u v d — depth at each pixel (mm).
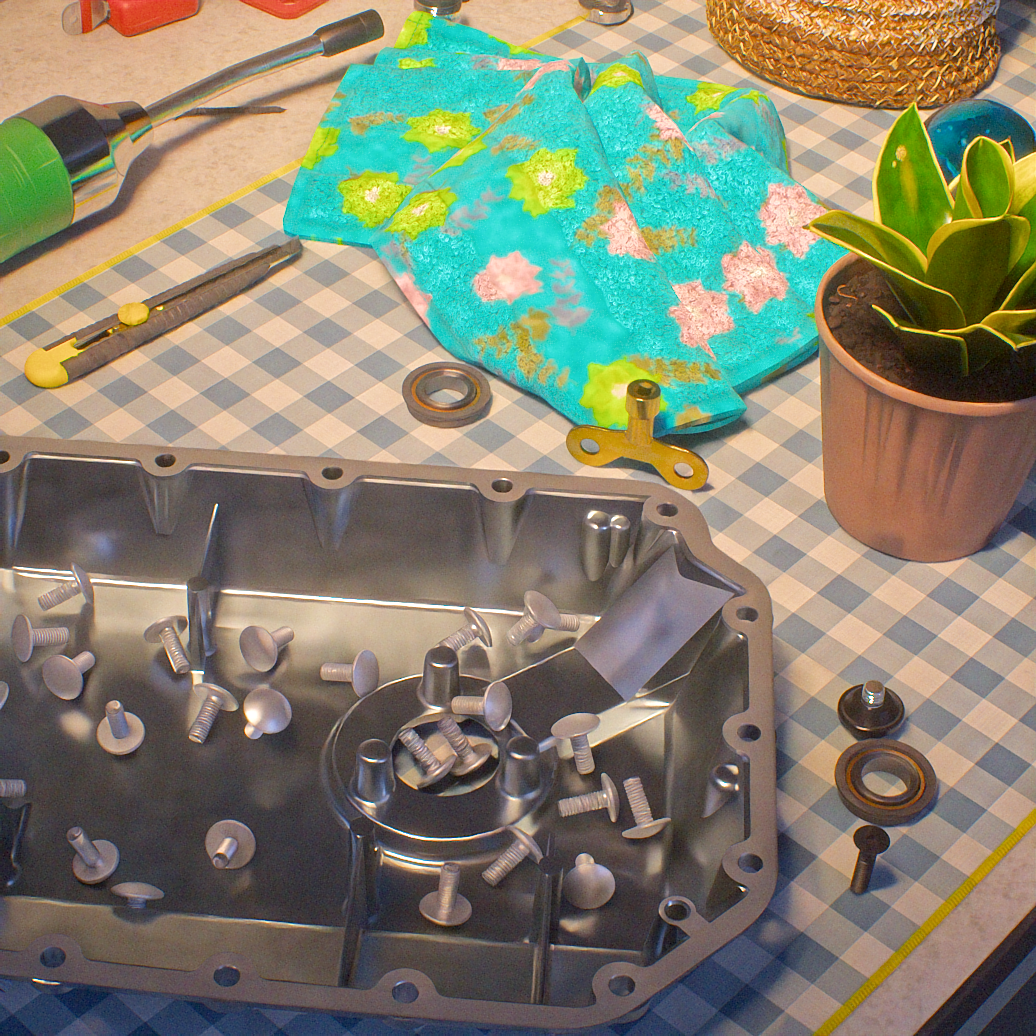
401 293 912
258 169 977
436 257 882
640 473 835
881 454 768
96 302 899
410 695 729
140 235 937
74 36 1061
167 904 670
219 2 1089
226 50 1054
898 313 783
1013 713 751
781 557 804
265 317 896
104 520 765
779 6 1012
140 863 681
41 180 894
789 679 759
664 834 700
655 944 629
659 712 739
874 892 691
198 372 868
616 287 864
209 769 711
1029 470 794
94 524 765
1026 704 755
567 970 632
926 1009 658
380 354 881
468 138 964
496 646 759
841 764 721
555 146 890
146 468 754
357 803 694
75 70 1036
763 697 687
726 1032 649
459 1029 646
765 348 874
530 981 627
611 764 721
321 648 753
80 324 888
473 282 872
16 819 684
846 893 690
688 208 898
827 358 768
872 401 753
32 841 685
